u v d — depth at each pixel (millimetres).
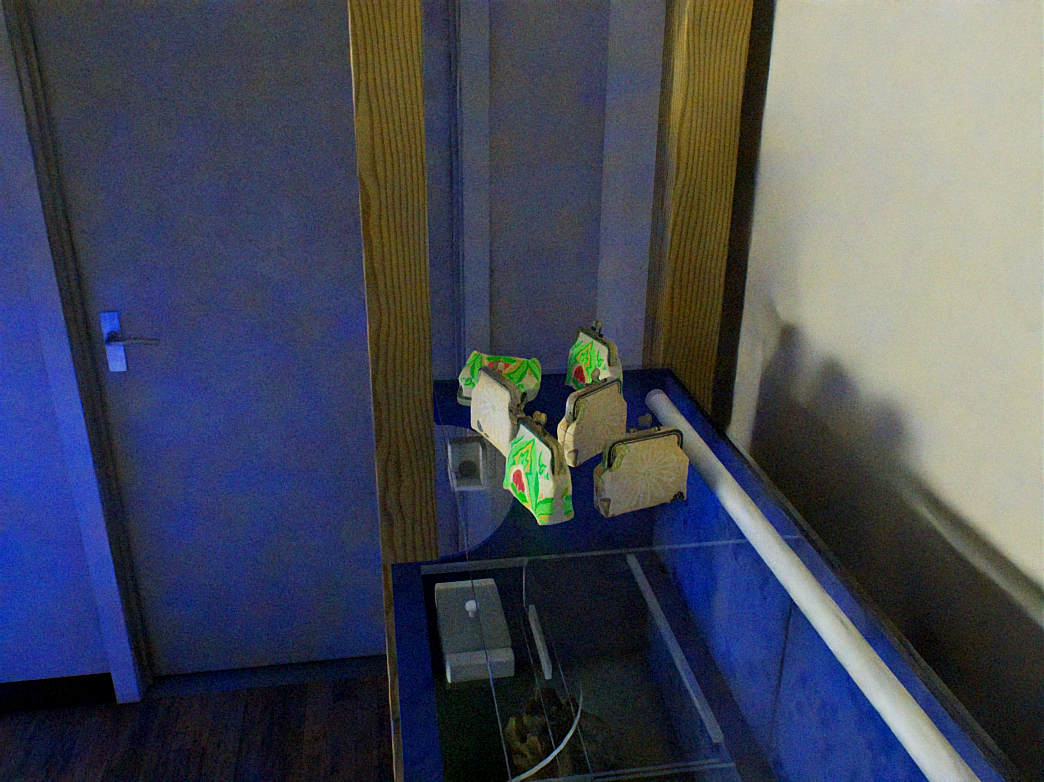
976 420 835
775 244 1230
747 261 1325
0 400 2102
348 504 2439
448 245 2205
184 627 2509
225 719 2419
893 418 970
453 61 2013
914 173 909
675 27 1215
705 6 1171
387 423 1331
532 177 2094
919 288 911
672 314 1335
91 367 2157
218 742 2345
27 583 2296
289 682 2552
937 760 580
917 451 930
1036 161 742
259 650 2578
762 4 1229
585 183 2119
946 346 873
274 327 2217
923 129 890
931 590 919
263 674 2581
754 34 1259
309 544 2469
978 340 826
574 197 2128
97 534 2260
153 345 2187
